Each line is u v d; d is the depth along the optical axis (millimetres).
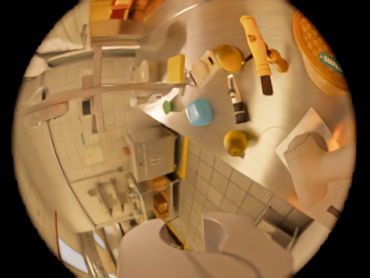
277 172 306
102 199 2236
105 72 1691
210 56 392
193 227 2756
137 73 875
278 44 215
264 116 315
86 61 1413
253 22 127
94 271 1575
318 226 477
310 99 197
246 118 364
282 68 217
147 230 75
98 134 2011
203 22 376
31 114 209
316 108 189
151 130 2389
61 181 1740
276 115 285
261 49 136
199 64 427
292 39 176
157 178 2694
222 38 344
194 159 2191
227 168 1651
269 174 329
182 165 2539
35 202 1082
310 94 193
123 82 1028
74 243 1895
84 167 2014
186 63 516
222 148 465
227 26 310
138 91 1062
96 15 2981
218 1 283
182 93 578
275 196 1124
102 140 2094
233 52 277
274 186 317
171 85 531
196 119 479
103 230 6111
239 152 331
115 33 700
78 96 333
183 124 628
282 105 265
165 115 751
